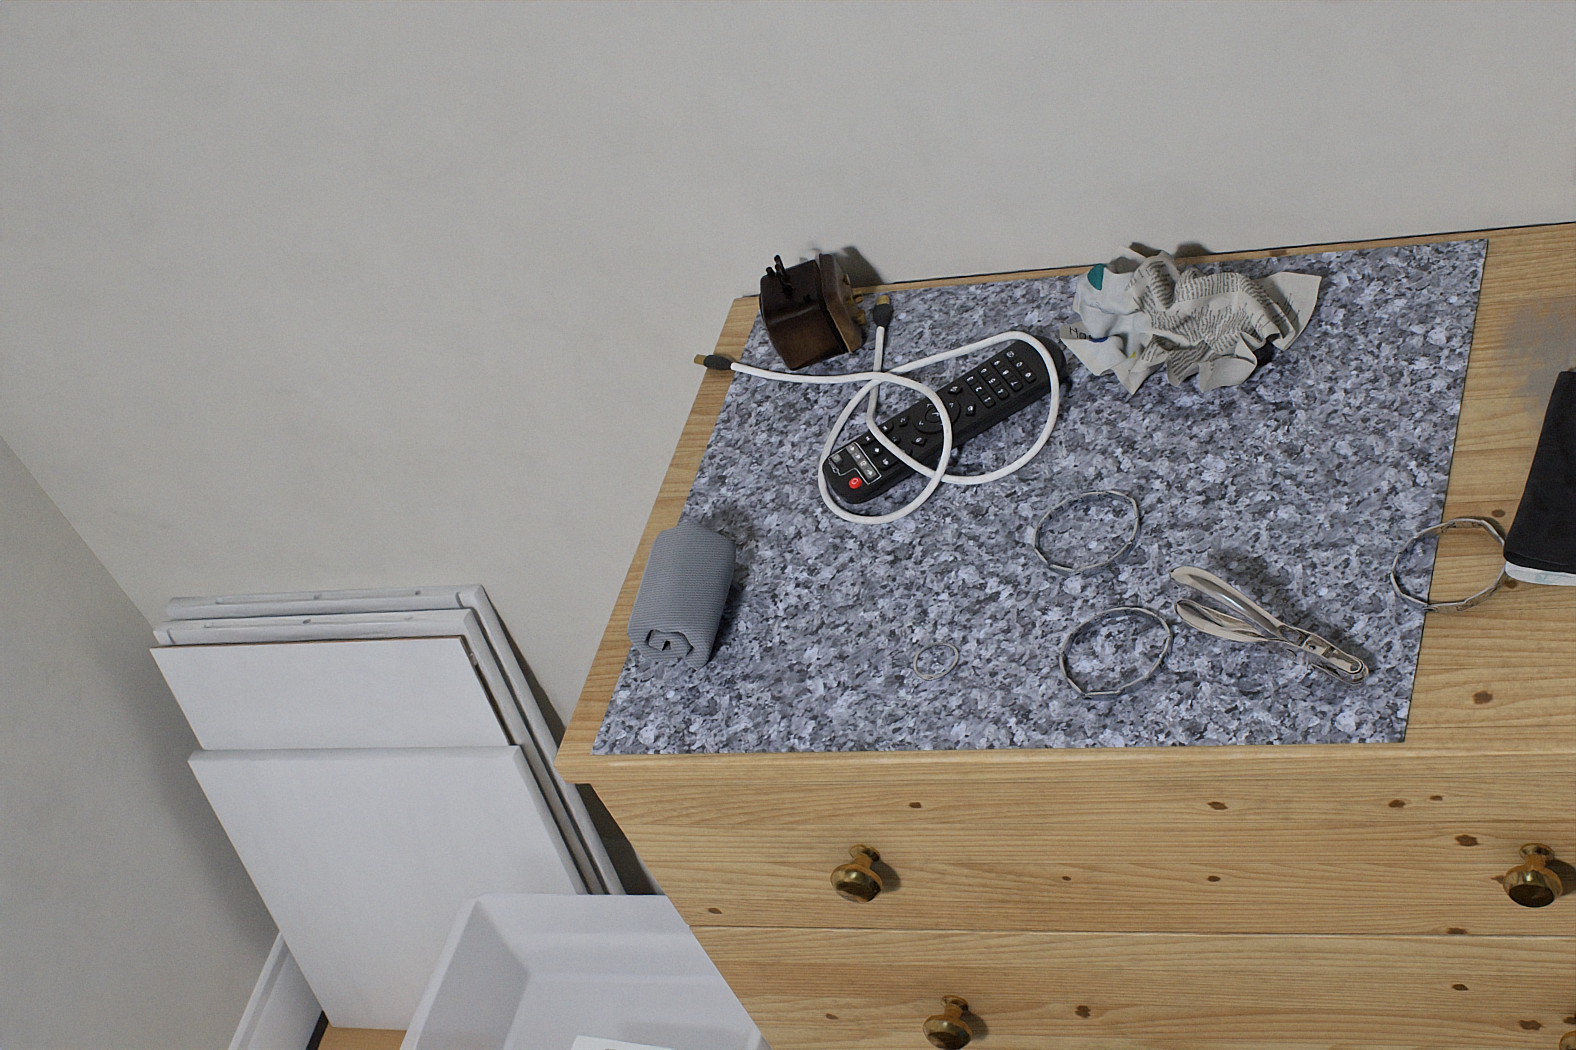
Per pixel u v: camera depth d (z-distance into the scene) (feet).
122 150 7.435
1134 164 6.553
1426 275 6.324
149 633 9.125
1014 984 6.570
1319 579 5.853
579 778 6.328
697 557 6.336
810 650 6.253
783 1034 7.033
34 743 8.622
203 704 8.934
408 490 8.225
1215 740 5.675
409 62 6.917
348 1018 9.595
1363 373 6.196
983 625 6.113
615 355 7.538
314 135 7.200
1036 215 6.756
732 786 6.252
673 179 6.984
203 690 8.893
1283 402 6.226
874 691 6.102
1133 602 5.999
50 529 8.733
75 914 8.745
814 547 6.464
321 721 8.794
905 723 6.008
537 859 8.768
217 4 6.937
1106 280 6.438
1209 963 6.289
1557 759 5.381
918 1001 6.741
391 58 6.922
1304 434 6.140
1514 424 5.945
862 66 6.545
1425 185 6.369
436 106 7.007
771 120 6.749
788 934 6.664
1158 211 6.643
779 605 6.381
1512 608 5.627
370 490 8.274
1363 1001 6.244
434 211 7.298
